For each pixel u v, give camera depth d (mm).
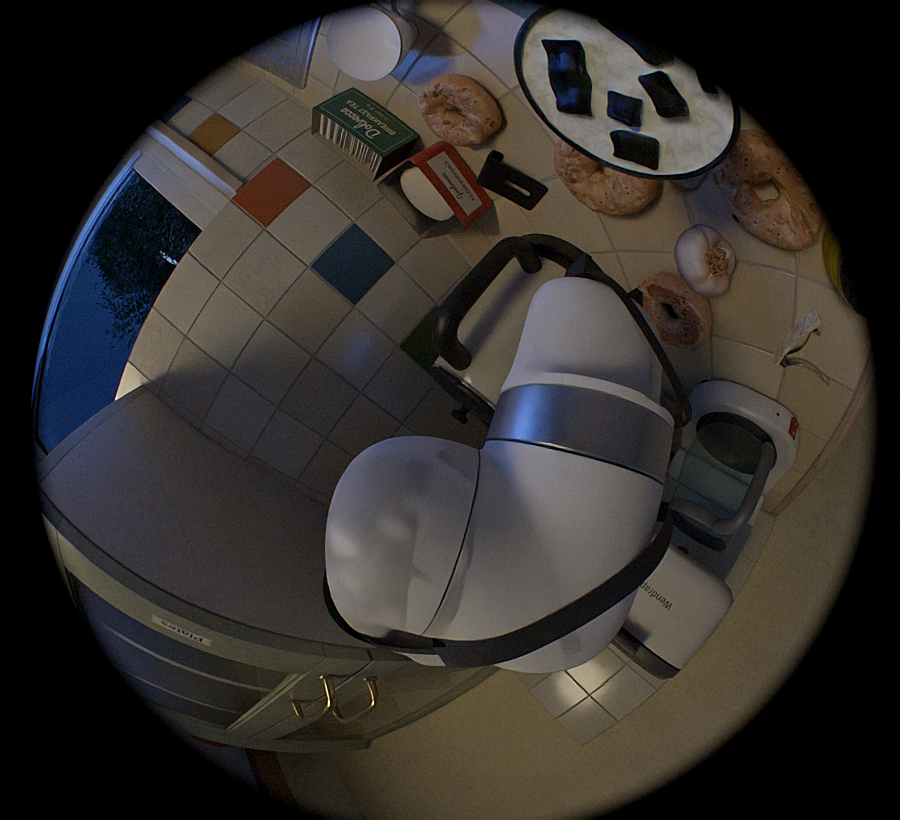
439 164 230
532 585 66
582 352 91
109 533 90
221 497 277
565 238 272
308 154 263
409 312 450
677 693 215
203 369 312
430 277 444
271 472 421
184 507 207
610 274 272
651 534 76
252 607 186
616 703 277
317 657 191
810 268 56
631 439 73
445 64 108
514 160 207
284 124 211
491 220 326
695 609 148
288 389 398
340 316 399
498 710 401
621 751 182
